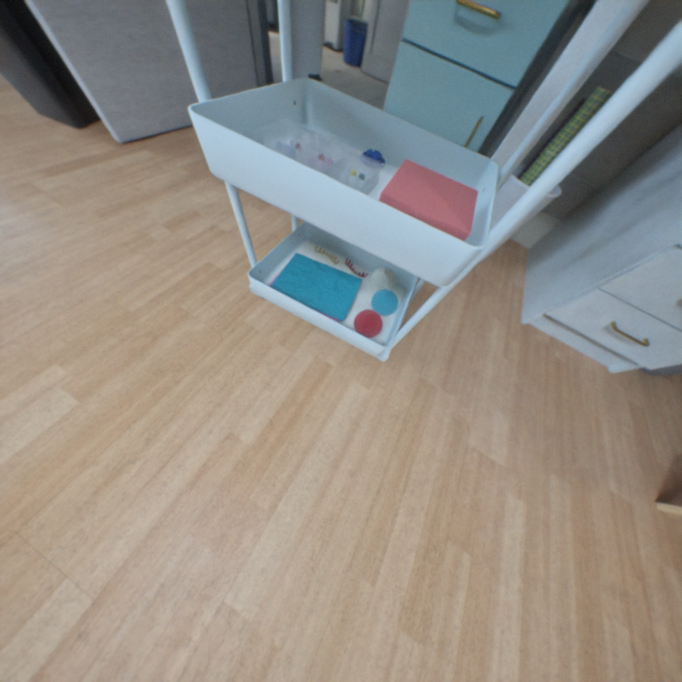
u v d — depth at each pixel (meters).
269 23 2.551
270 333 0.635
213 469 0.458
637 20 0.601
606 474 0.627
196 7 0.895
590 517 0.561
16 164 0.756
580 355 0.848
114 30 0.756
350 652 0.374
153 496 0.420
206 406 0.512
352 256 0.706
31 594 0.340
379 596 0.415
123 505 0.406
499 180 0.357
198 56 0.250
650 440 0.716
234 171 0.294
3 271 0.571
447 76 0.618
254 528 0.426
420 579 0.438
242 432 0.501
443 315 0.807
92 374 0.498
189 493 0.432
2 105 0.894
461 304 0.855
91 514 0.393
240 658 0.349
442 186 0.295
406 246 0.267
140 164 0.884
